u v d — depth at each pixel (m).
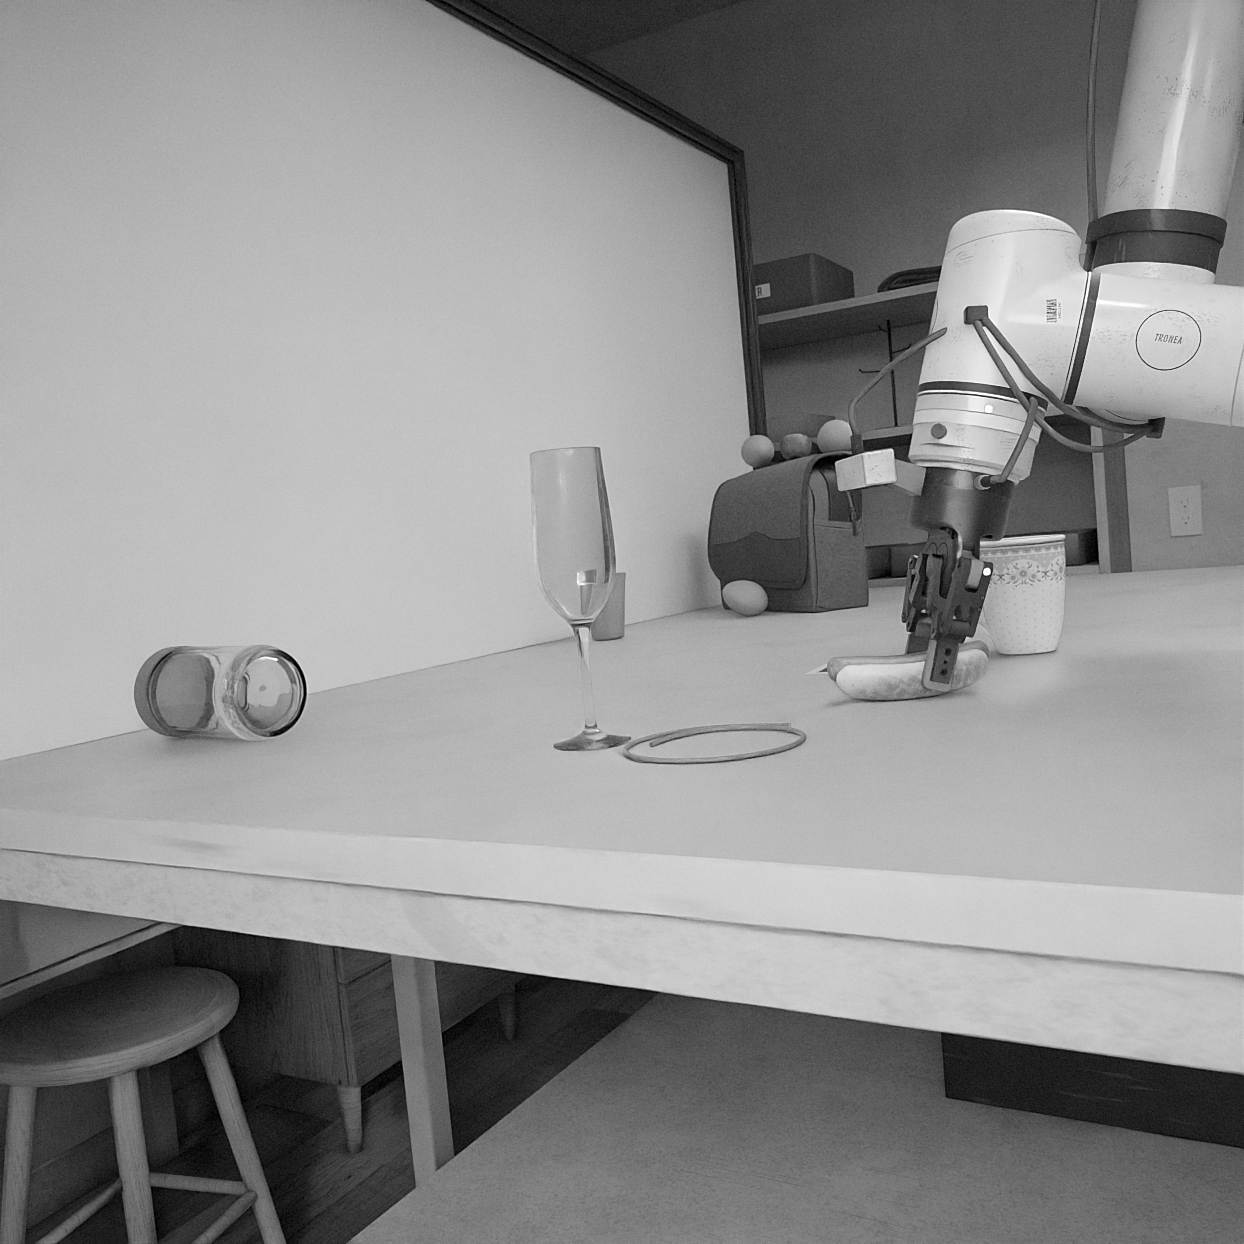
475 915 0.609
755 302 2.486
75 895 0.792
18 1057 1.385
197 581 1.242
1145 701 0.811
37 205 1.102
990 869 0.467
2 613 1.055
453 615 1.610
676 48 3.160
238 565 1.290
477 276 1.692
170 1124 2.004
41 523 1.091
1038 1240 1.202
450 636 1.602
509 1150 1.482
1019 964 0.464
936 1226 1.242
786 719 0.876
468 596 1.640
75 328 1.131
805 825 0.562
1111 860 0.464
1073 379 0.860
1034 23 2.708
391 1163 1.925
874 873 0.482
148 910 0.752
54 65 1.124
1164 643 1.110
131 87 1.198
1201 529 2.641
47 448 1.100
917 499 0.907
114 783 0.870
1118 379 0.848
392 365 1.525
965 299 0.872
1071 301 0.847
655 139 2.189
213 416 1.270
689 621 1.964
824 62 2.962
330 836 0.645
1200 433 2.626
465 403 1.654
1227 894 0.415
